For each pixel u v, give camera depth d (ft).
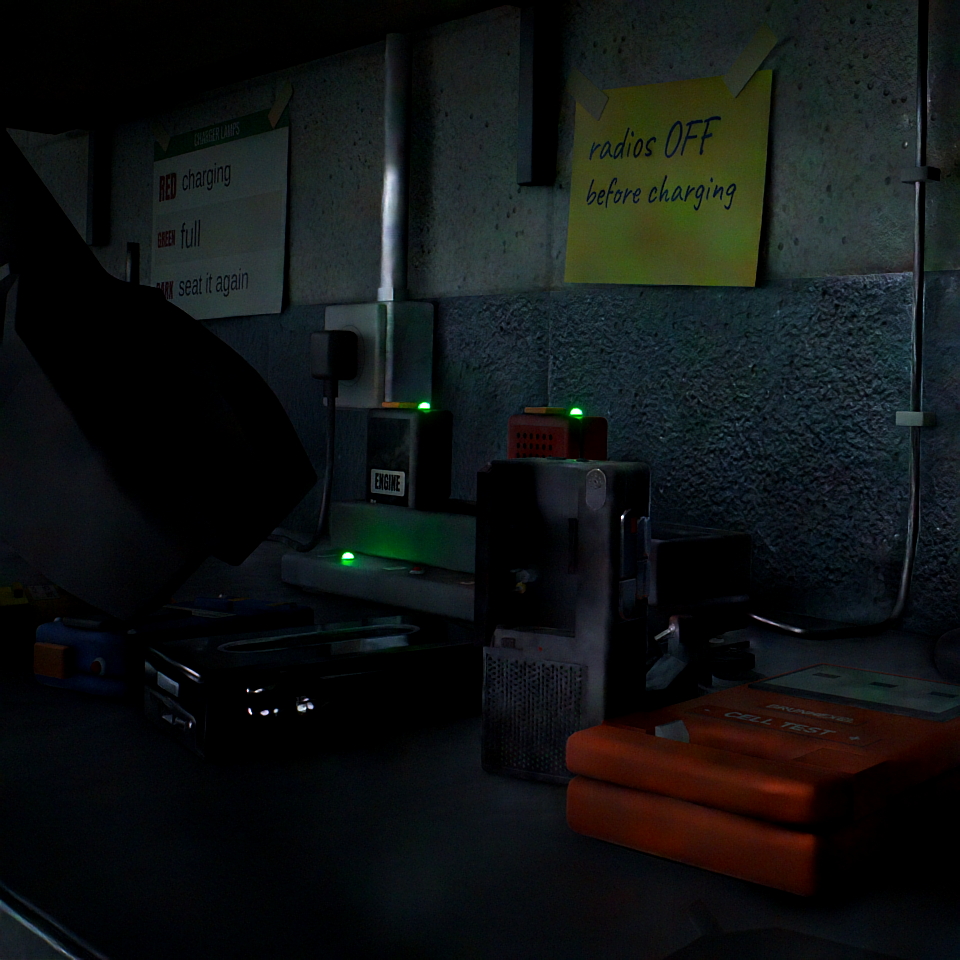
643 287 2.939
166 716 1.639
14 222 1.677
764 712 1.363
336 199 3.784
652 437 2.894
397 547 2.679
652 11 2.927
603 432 2.468
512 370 3.229
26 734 1.622
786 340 2.643
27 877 1.162
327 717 1.609
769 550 2.660
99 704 1.777
